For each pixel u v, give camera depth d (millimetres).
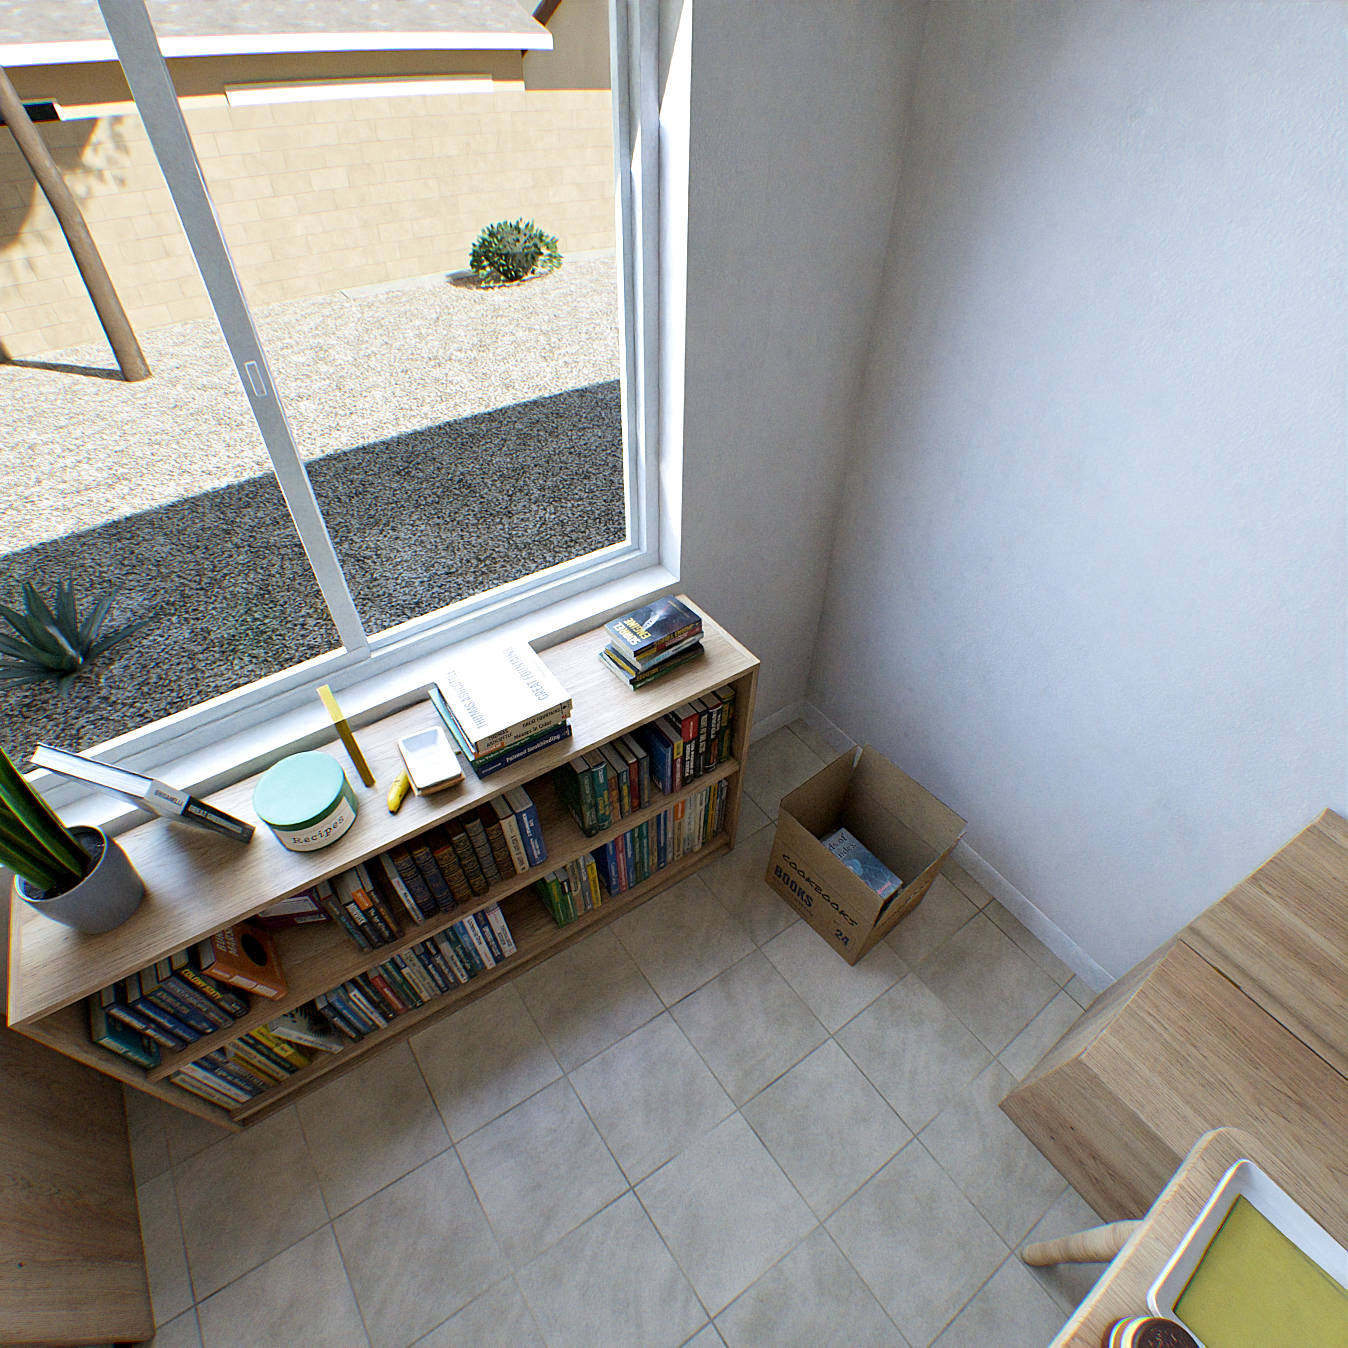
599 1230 1345
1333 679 1008
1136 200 968
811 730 2403
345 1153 1429
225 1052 1297
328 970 1331
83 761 900
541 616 1559
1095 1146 1275
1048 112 1011
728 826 1973
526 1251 1312
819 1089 1562
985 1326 1218
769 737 2377
